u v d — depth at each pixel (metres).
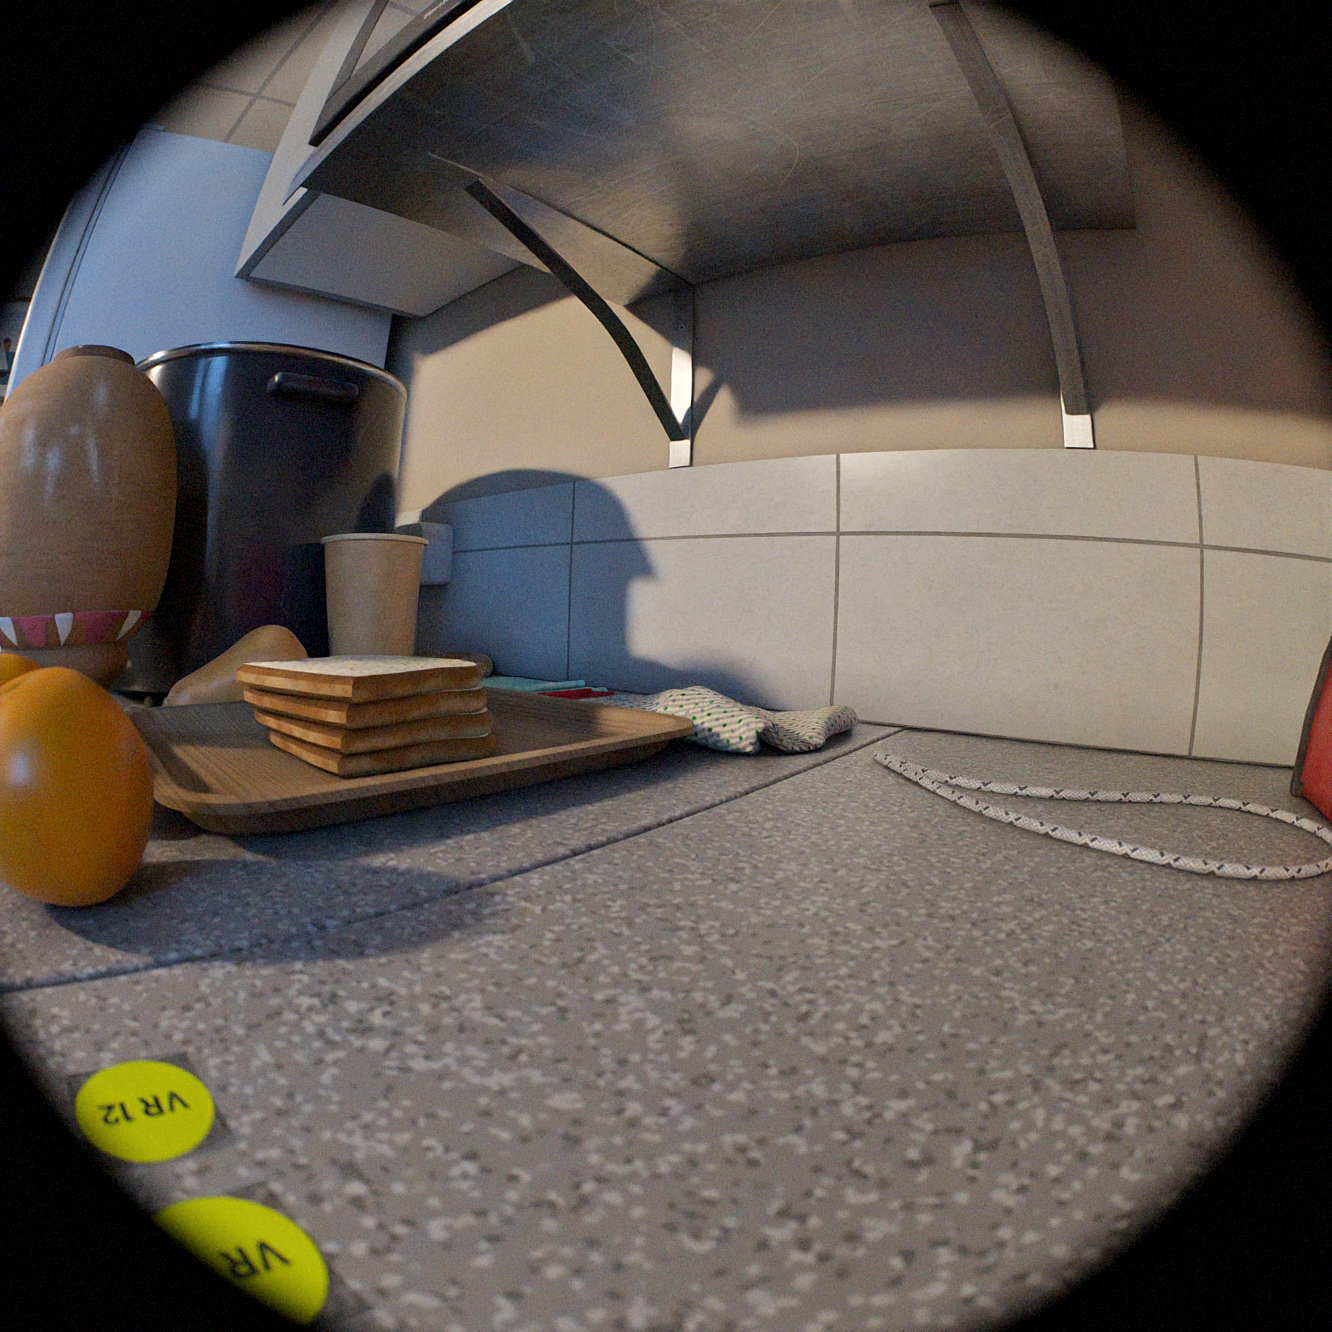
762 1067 0.111
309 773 0.295
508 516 0.785
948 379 0.475
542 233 0.504
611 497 0.685
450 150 0.360
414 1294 0.050
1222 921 0.139
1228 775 0.313
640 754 0.366
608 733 0.429
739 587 0.599
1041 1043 0.107
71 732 0.118
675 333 0.629
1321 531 0.285
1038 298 0.416
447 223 0.470
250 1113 0.078
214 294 0.680
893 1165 0.080
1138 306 0.363
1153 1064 0.088
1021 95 0.242
